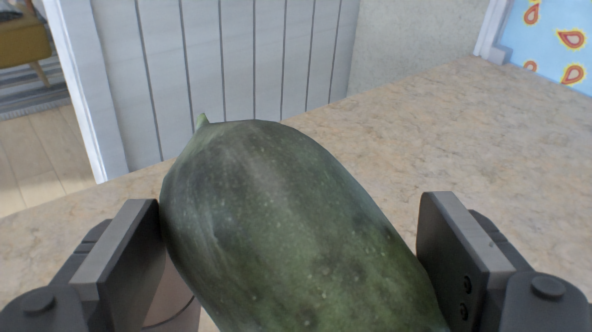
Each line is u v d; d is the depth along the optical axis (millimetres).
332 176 103
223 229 94
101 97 952
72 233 437
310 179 98
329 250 96
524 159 575
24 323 70
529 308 71
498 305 79
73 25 843
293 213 94
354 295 95
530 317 69
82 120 1021
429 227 111
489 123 641
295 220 94
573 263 440
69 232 438
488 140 606
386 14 1183
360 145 581
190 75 1070
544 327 67
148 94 1029
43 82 2238
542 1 729
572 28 707
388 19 1183
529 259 441
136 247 98
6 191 1663
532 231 473
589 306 78
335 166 107
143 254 103
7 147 1872
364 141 589
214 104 1160
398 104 670
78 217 454
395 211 486
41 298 73
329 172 103
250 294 95
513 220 484
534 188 530
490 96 705
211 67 1094
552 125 646
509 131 627
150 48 972
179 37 1000
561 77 745
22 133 1956
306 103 1373
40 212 457
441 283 103
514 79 758
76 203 470
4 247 419
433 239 108
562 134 628
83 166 1800
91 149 1062
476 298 84
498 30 783
